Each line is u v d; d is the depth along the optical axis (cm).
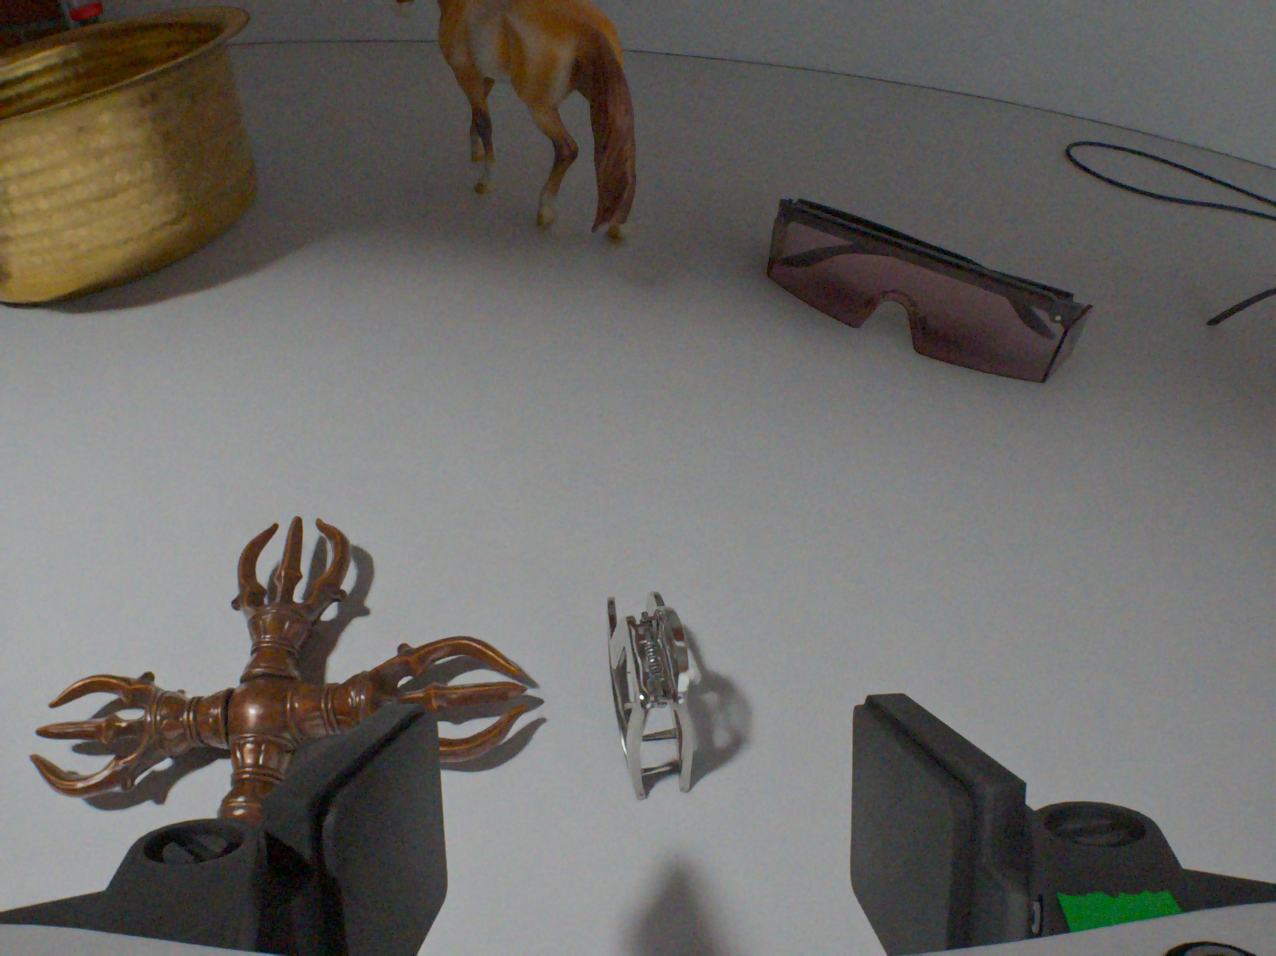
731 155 49.5
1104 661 21.8
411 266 38.0
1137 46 55.9
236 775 17.2
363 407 29.8
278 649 19.9
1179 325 36.4
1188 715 20.3
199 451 27.8
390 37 73.3
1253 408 31.4
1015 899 5.8
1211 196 51.0
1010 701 20.9
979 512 26.3
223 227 40.4
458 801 18.7
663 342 33.3
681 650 16.7
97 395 30.3
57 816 17.3
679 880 17.4
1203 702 20.6
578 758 19.7
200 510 25.6
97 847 16.9
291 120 55.5
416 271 37.6
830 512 26.2
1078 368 33.0
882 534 25.5
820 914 16.8
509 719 19.3
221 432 28.6
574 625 22.7
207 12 41.1
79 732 17.9
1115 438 29.5
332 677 21.1
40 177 30.6
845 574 24.3
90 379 31.2
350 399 30.2
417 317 34.5
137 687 18.8
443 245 39.6
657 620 17.5
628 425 29.3
